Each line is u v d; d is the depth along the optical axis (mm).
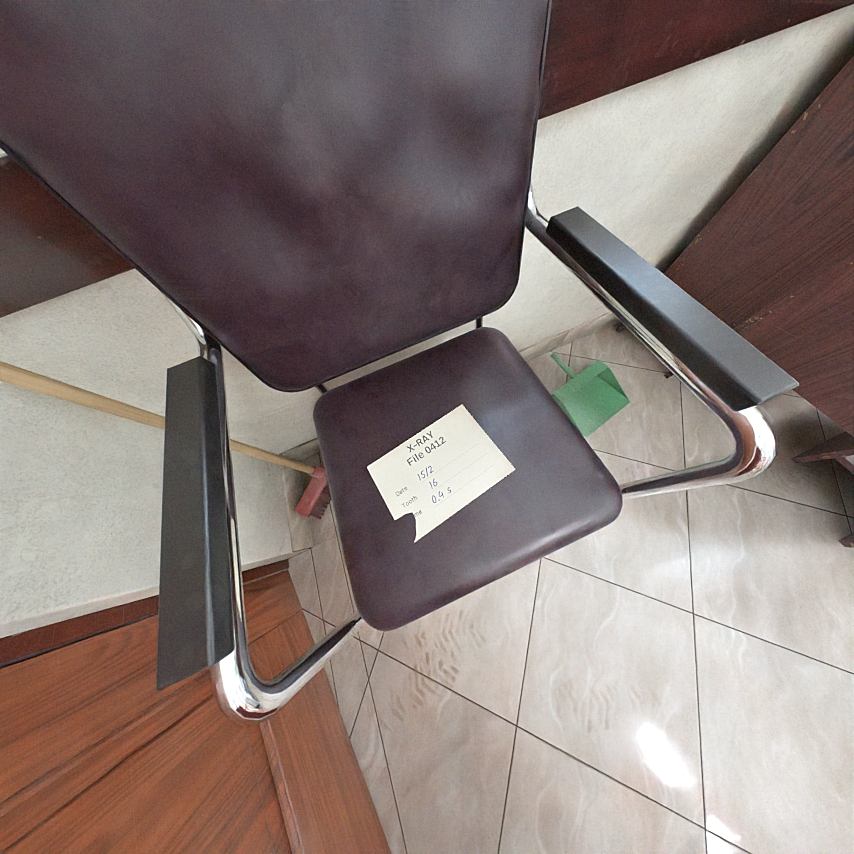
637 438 829
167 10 146
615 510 347
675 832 502
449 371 467
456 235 304
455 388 450
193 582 180
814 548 658
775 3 323
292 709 536
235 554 218
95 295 314
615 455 816
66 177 177
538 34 208
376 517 373
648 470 785
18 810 257
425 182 257
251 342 317
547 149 378
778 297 584
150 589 395
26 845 247
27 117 156
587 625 649
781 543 671
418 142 234
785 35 375
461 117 229
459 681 634
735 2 306
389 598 329
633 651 619
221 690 175
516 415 414
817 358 567
